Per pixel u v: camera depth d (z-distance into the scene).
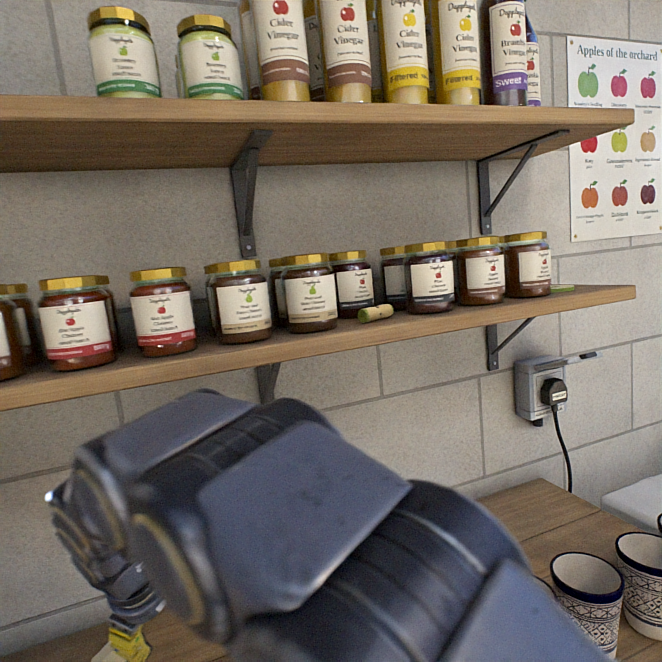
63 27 0.620
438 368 0.887
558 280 0.973
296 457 0.127
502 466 0.968
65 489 0.228
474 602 0.096
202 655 0.629
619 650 0.569
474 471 0.943
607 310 1.032
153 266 0.689
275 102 0.510
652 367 1.105
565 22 0.914
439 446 0.906
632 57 0.982
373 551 0.105
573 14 0.919
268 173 0.736
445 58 0.628
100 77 0.483
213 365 0.514
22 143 0.497
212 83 0.512
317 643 0.086
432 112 0.580
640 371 1.091
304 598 0.093
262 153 0.647
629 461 1.108
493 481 0.963
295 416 0.145
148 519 0.119
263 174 0.733
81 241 0.652
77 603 0.697
